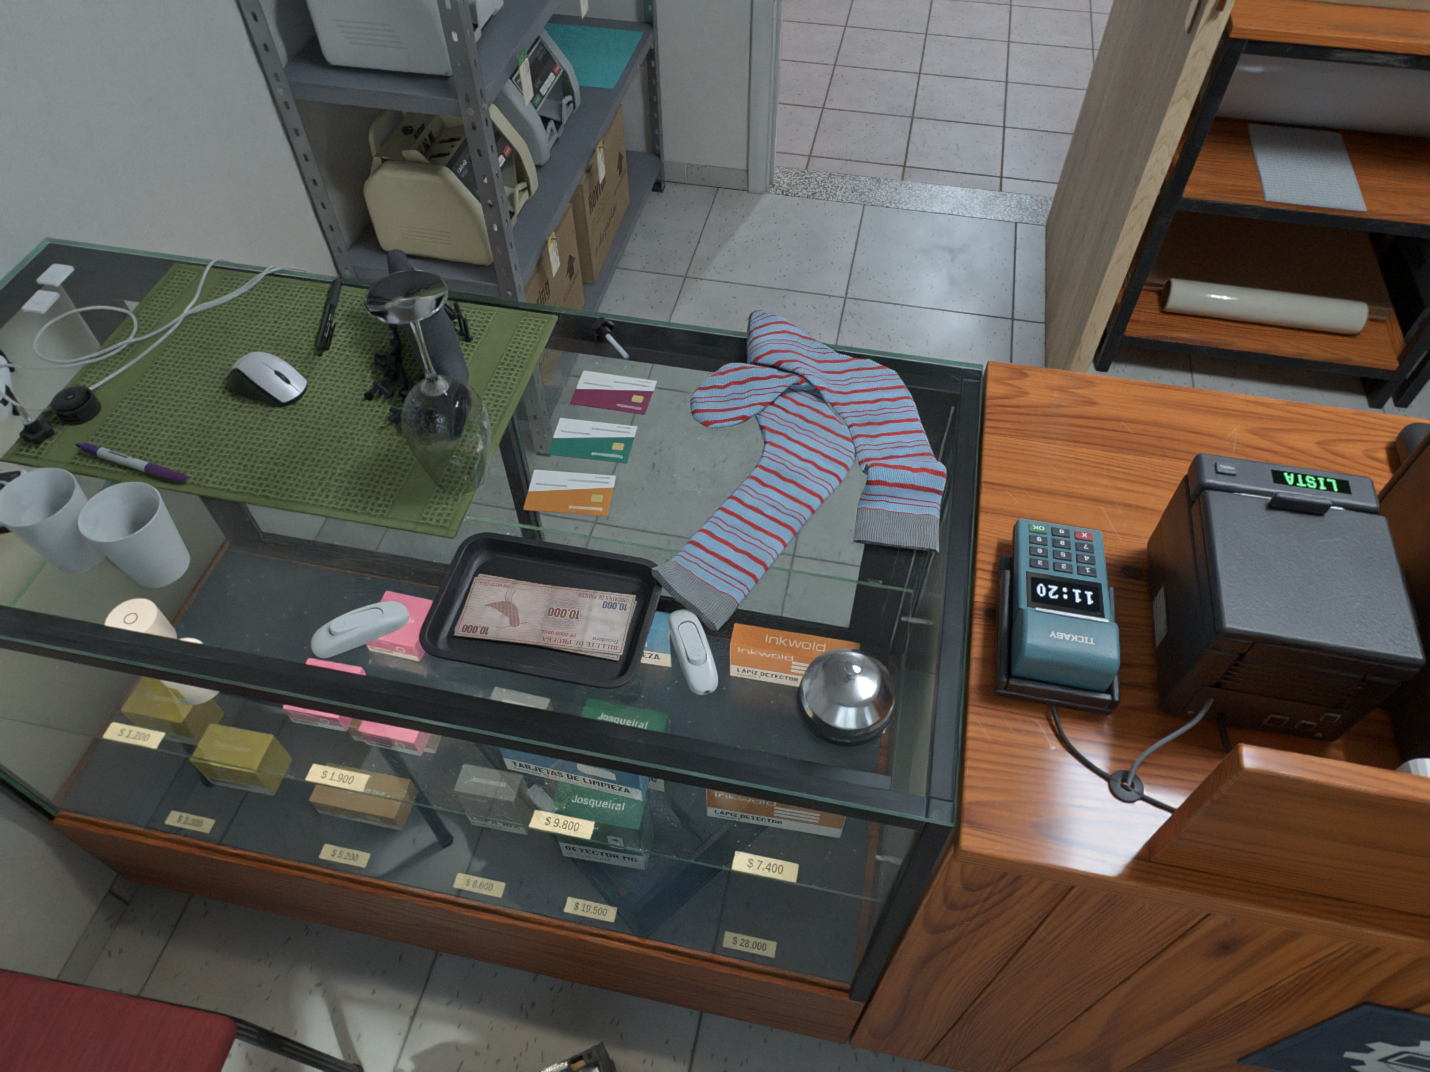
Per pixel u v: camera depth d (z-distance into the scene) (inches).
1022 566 34.69
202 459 40.15
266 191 68.18
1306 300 91.24
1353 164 83.85
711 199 116.49
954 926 37.92
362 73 66.42
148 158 57.08
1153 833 30.42
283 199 70.20
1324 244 99.45
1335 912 28.93
